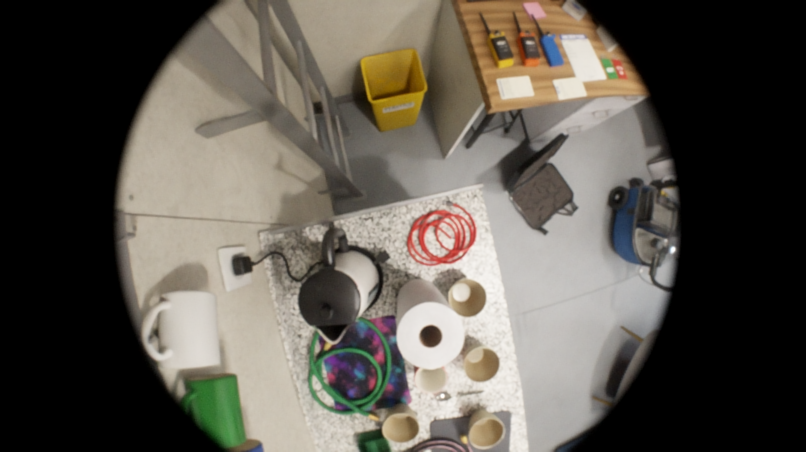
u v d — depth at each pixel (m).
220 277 0.450
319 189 1.313
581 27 0.857
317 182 1.304
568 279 1.597
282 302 0.643
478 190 0.687
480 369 0.642
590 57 0.849
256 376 0.476
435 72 1.349
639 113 1.642
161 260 0.323
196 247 0.404
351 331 0.670
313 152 0.711
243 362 0.450
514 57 0.849
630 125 1.637
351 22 0.988
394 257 0.680
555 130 1.376
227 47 0.276
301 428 0.577
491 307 0.676
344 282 0.452
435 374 0.639
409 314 0.447
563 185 1.603
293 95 1.174
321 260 0.656
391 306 0.675
